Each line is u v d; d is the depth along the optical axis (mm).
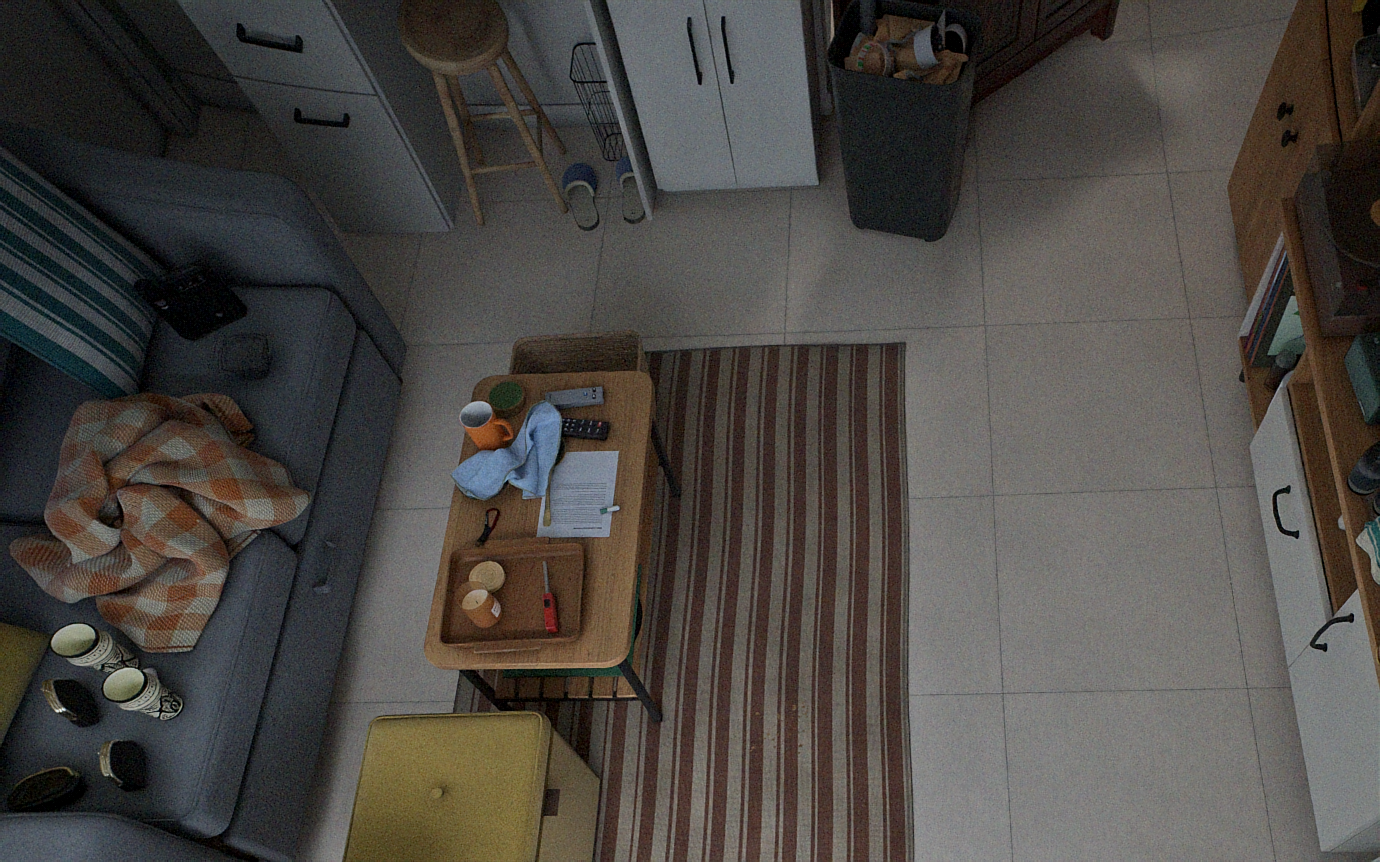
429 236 3049
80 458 2031
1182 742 2297
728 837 2256
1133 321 2781
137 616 1993
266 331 2325
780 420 2704
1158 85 3133
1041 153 3052
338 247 2429
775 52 2612
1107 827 2229
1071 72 3179
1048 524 2543
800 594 2494
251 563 2094
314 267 2372
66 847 1690
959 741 2327
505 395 2227
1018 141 3077
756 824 2265
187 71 3193
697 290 2909
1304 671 2144
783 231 2982
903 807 2263
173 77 3183
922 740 2332
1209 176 2977
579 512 2120
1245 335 2577
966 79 2535
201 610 2020
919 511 2579
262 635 2084
